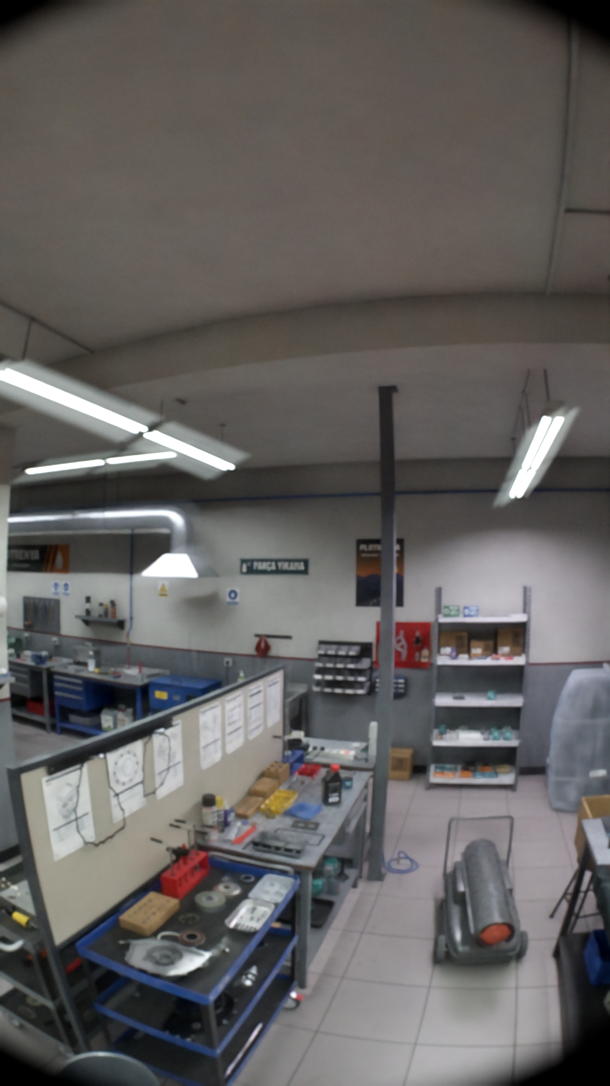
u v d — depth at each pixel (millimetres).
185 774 2082
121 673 5947
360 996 1809
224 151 1219
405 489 5402
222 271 1931
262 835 2132
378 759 3103
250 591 5870
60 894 1267
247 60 859
